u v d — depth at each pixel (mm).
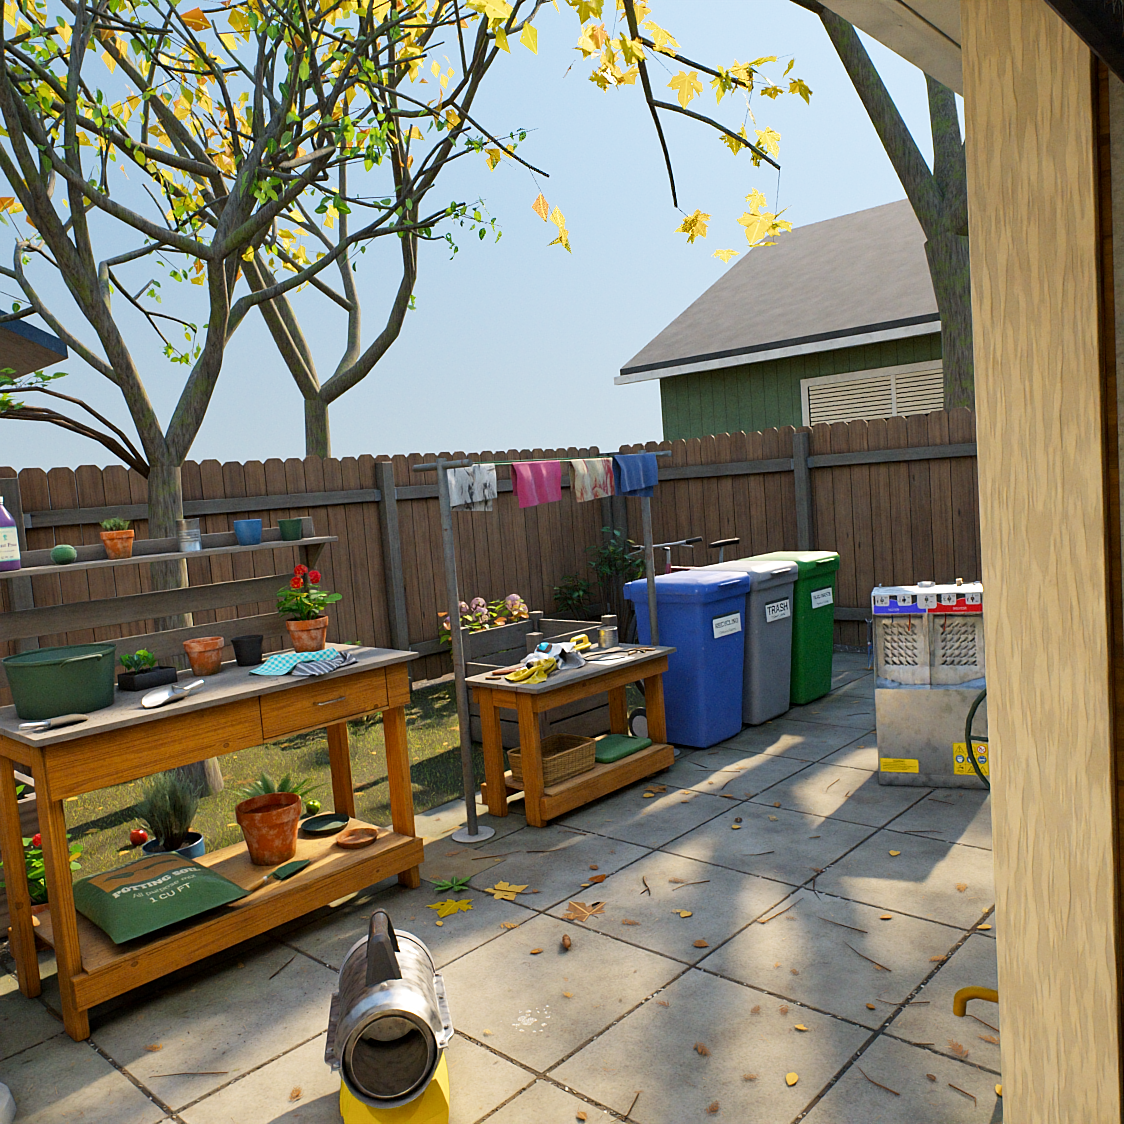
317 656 3252
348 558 6527
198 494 5743
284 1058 2431
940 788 4039
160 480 4567
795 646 5534
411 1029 2251
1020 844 1262
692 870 3394
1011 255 1189
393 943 2262
